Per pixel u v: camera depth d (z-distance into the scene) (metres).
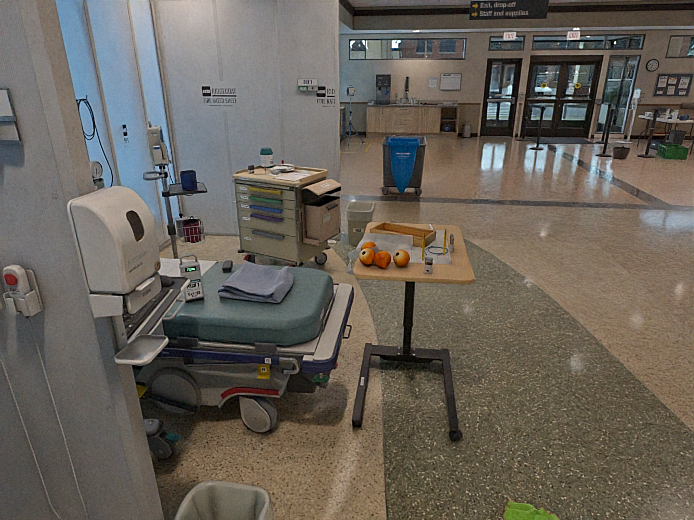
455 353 2.914
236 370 2.156
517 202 6.396
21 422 1.252
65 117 0.935
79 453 1.288
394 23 11.780
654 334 3.125
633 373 2.716
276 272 2.379
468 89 12.940
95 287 1.006
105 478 1.311
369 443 2.201
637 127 12.708
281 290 2.180
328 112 4.446
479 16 9.107
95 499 1.352
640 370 2.743
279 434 2.257
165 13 4.316
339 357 2.875
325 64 4.289
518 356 2.882
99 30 3.590
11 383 1.225
